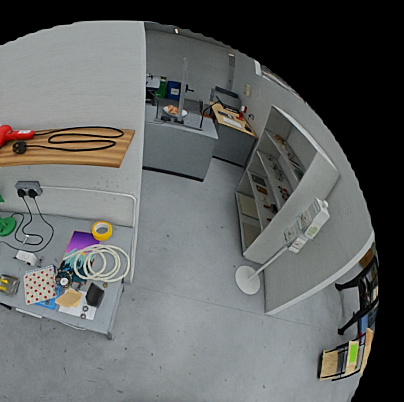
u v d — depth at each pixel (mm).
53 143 588
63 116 581
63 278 1019
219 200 2369
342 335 1508
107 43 252
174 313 1863
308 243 1169
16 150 568
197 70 2887
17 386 1654
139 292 1954
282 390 1456
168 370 1676
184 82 1287
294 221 1257
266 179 1900
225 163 2705
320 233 984
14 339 1827
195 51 2078
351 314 1581
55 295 1014
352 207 465
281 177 1365
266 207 1695
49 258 1101
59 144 581
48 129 643
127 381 1660
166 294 1934
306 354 1555
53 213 1223
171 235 2176
